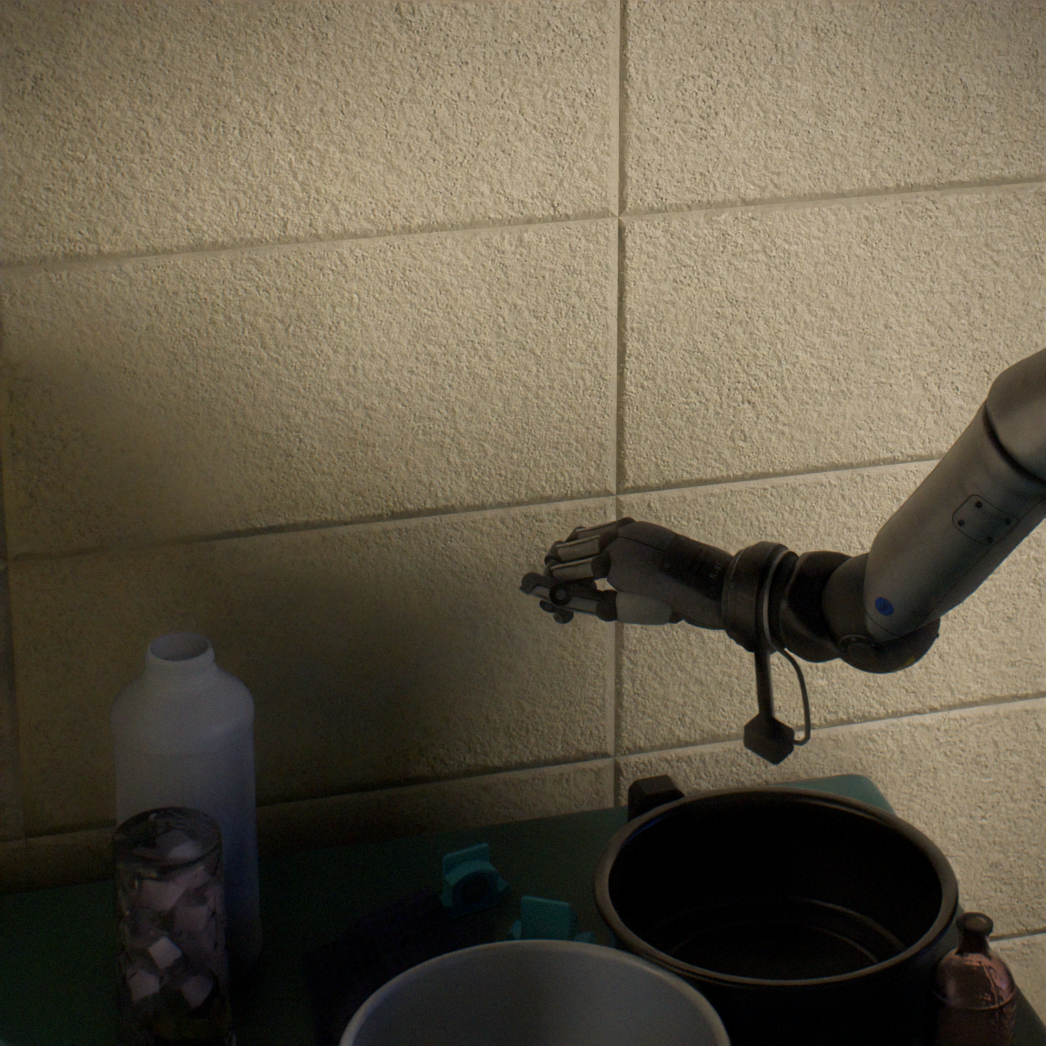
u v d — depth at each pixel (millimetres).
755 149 1860
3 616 1803
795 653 1610
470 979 1628
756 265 1885
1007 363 1963
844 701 2004
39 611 1809
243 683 1865
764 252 1884
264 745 1883
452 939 1687
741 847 1798
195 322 1783
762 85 1849
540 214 1830
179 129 1744
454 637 1900
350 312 1811
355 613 1874
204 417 1803
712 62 1834
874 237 1905
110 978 1721
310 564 1854
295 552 1849
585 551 1660
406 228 1806
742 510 1936
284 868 1842
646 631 1942
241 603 1848
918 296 1927
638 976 1619
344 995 1698
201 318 1784
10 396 1762
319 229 1789
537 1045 1651
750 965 1739
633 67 1819
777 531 1949
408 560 1874
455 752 1926
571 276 1849
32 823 1850
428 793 1929
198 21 1728
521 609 1909
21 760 1835
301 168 1774
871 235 1904
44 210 1734
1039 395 1430
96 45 1714
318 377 1818
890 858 1762
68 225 1741
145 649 1838
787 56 1848
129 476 1800
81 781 1852
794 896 1808
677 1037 1605
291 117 1763
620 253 1854
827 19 1848
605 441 1891
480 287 1832
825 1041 1613
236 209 1769
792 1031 1607
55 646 1819
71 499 1793
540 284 1844
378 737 1905
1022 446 1438
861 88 1870
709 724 1978
